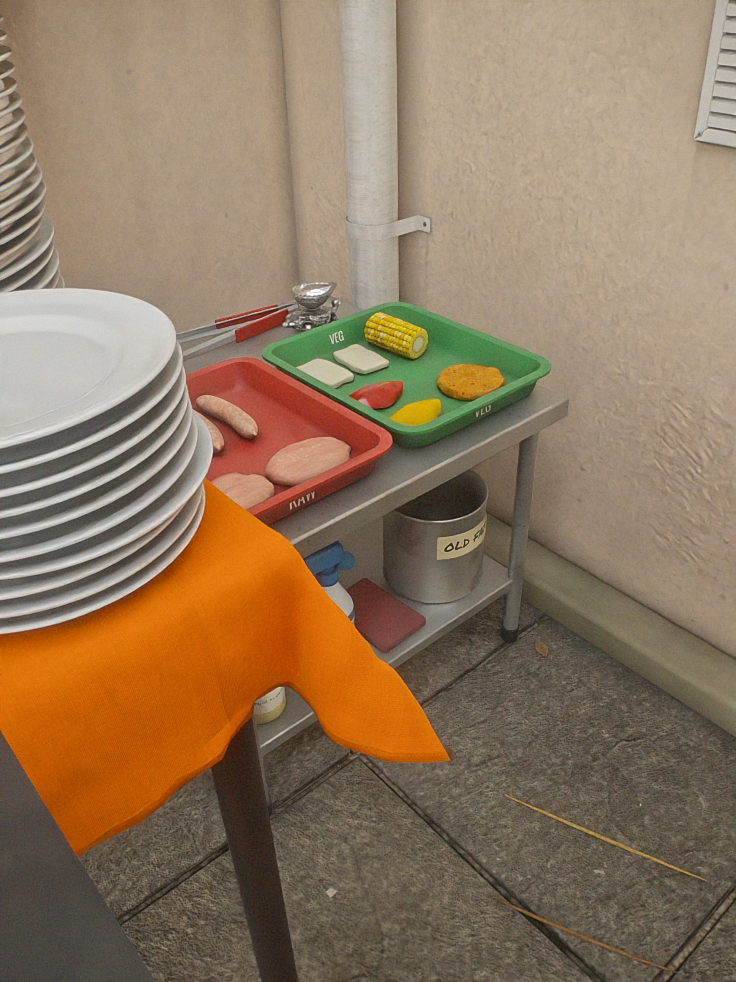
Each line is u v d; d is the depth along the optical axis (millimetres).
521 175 1168
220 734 430
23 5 1159
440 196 1306
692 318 1050
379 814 1075
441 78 1207
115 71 1286
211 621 391
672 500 1191
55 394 354
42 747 351
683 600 1249
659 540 1240
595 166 1070
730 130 911
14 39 1171
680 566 1228
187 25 1329
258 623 417
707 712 1178
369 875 1004
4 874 160
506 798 1088
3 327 412
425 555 1165
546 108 1091
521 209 1193
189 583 392
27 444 329
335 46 1350
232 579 397
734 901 963
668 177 997
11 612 340
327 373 1128
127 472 364
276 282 1674
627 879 987
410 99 1271
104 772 380
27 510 317
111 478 334
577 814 1064
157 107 1357
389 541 1199
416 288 1439
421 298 1439
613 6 960
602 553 1345
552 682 1253
